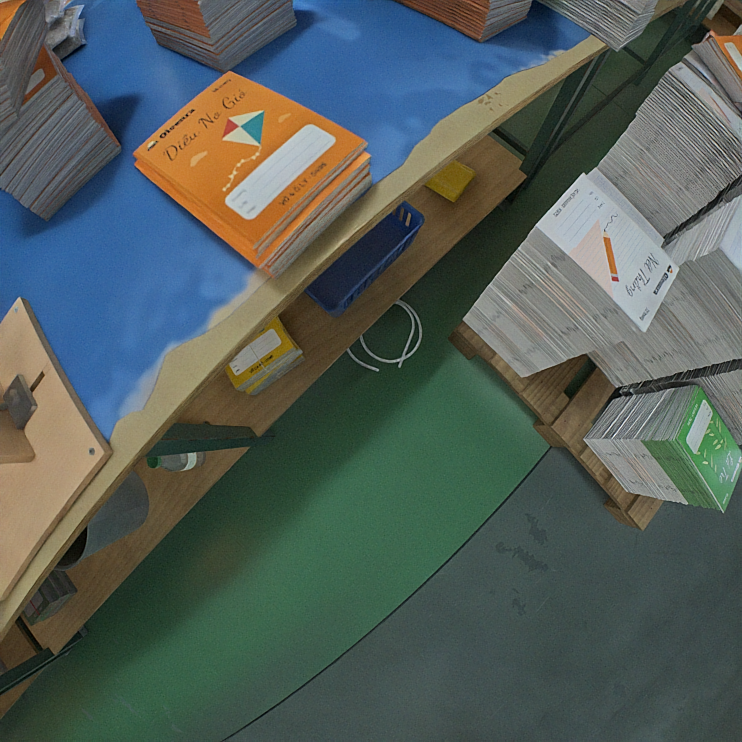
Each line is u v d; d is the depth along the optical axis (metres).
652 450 0.700
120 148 0.446
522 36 0.482
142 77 0.481
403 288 1.019
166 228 0.429
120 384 0.400
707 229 0.511
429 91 0.457
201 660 1.027
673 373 0.747
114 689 0.996
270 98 0.371
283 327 0.955
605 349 0.928
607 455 0.921
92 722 0.961
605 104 1.157
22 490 0.363
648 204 0.697
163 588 1.067
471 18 0.442
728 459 0.616
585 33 0.490
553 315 0.674
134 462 0.397
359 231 0.427
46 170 0.376
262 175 0.352
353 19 0.489
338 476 1.122
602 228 0.513
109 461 0.387
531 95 0.462
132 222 0.432
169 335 0.407
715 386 0.639
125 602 1.057
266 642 1.041
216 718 0.988
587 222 0.514
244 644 1.039
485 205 1.057
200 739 0.970
